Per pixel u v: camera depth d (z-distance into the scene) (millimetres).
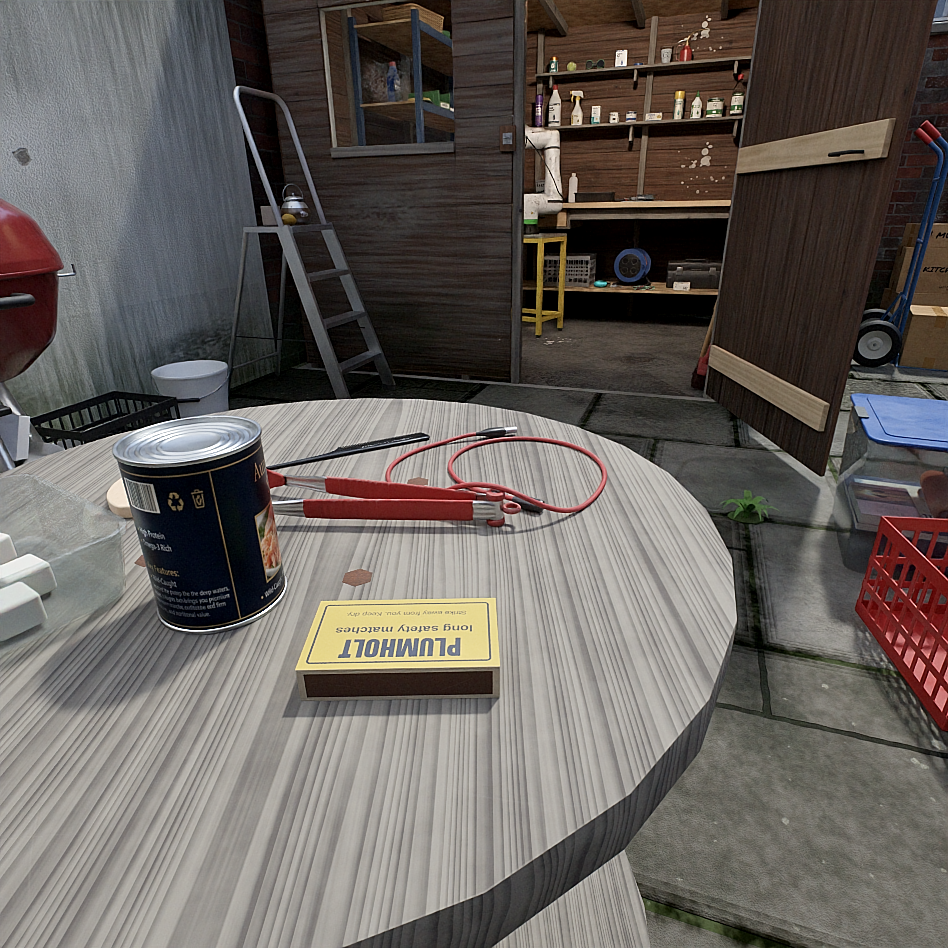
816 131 1907
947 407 1548
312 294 2578
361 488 547
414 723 318
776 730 1060
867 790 950
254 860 253
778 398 2141
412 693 332
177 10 2510
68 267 2210
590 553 471
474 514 507
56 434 1931
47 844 260
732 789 955
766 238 2226
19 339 1049
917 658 1134
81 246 2246
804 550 1606
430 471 621
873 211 1664
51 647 378
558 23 4125
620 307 4999
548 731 312
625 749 301
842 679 1171
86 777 291
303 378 3309
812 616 1350
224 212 2889
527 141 3960
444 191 2876
